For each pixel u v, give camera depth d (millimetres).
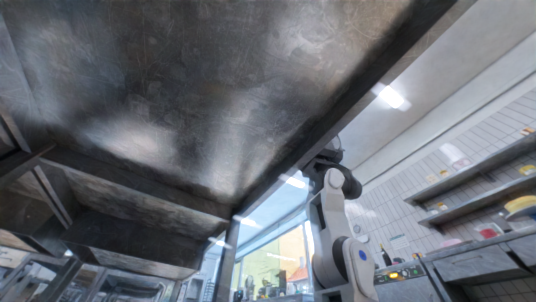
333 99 341
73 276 896
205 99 351
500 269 945
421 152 2252
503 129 1593
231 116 377
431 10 217
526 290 1124
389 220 2259
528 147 1345
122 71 313
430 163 2095
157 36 273
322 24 256
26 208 651
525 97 1529
